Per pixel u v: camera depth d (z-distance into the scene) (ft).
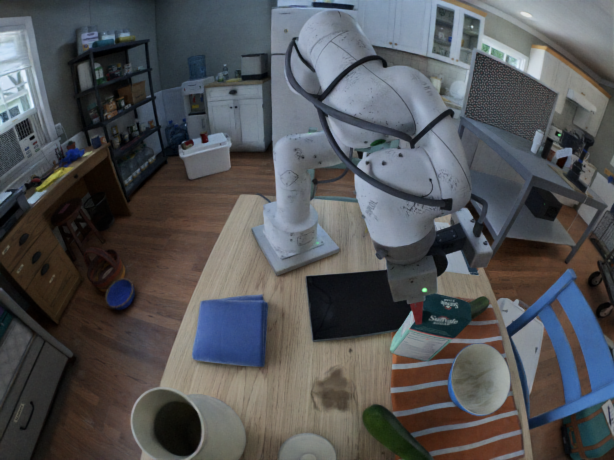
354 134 0.779
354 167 0.705
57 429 1.772
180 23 6.873
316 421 1.151
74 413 2.167
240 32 7.396
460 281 1.936
